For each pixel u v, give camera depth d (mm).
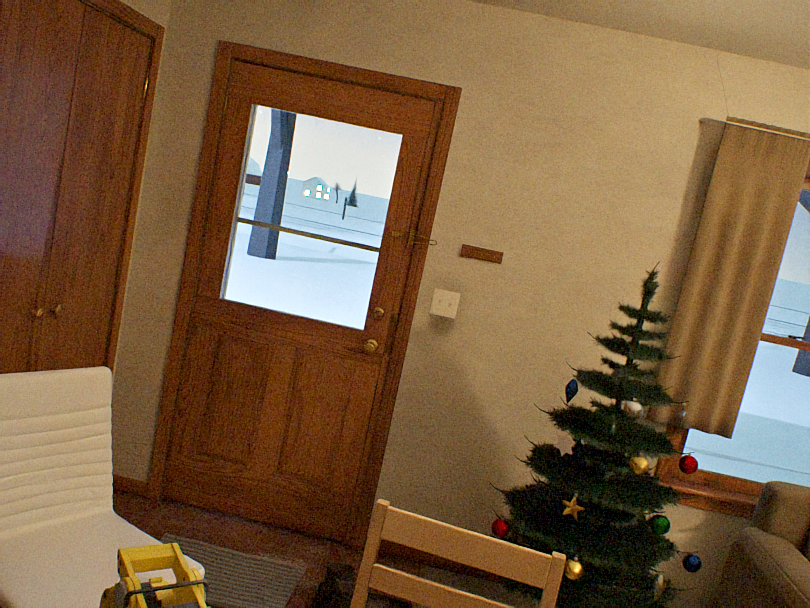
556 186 3001
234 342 3233
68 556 1781
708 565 3153
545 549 2523
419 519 1512
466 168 3027
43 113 2346
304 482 3294
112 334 3161
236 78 3074
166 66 3094
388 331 3154
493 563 1478
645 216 2983
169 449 3319
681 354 2965
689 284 2908
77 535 1897
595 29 2905
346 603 2580
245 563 2961
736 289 2909
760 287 2898
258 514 3330
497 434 3167
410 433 3206
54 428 1917
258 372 3240
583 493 2335
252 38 3043
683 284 2923
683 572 3168
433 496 3234
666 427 3090
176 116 3118
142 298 3244
